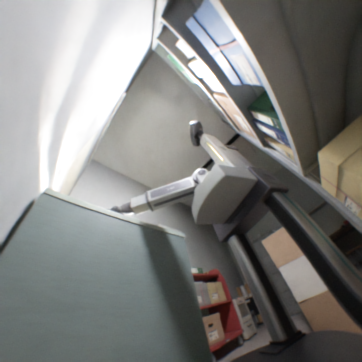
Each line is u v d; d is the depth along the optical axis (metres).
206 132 2.301
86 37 0.211
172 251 0.687
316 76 0.333
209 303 1.365
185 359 0.359
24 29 0.110
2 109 0.135
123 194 2.215
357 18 0.267
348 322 0.600
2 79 0.116
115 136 2.068
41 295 0.263
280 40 0.281
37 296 0.256
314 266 0.351
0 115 0.137
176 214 2.901
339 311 0.637
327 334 0.344
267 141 0.870
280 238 1.147
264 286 0.543
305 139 0.528
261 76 0.335
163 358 0.329
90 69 0.329
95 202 1.742
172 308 0.474
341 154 0.342
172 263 0.633
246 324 1.434
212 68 0.602
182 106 1.954
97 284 0.375
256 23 0.253
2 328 0.195
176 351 0.365
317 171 0.619
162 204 0.779
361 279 0.271
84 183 1.811
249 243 0.724
